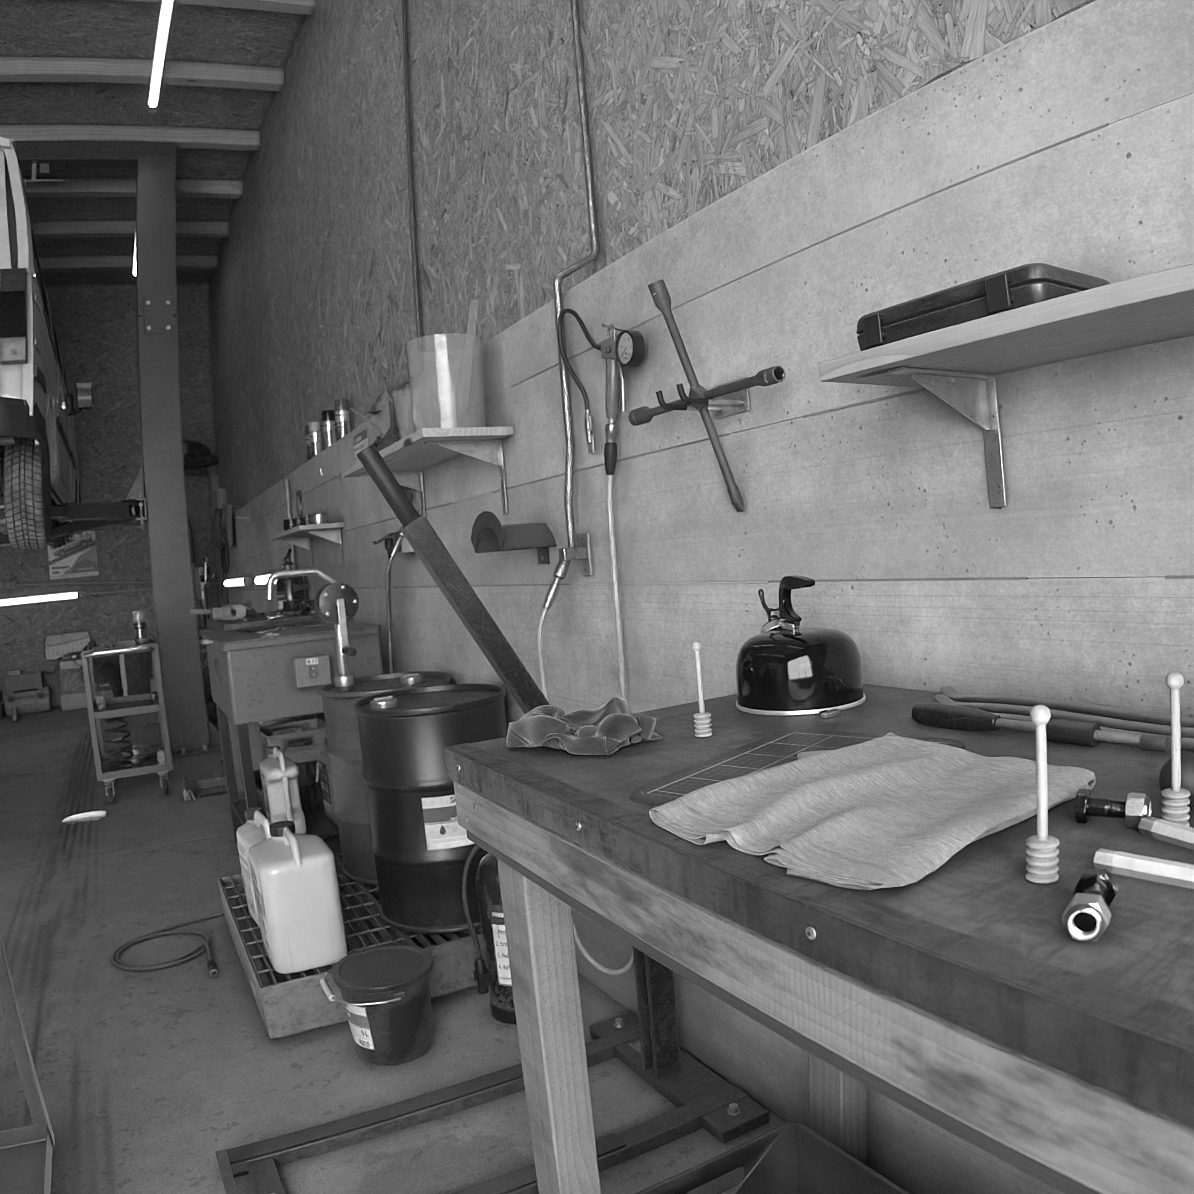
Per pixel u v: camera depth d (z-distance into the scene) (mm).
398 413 3042
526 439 2198
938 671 1170
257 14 4417
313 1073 1805
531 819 877
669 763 923
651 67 1742
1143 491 890
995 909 489
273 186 5439
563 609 2111
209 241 7805
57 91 4742
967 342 843
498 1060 1842
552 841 854
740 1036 1644
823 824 626
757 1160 1189
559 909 1058
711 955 634
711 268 1499
